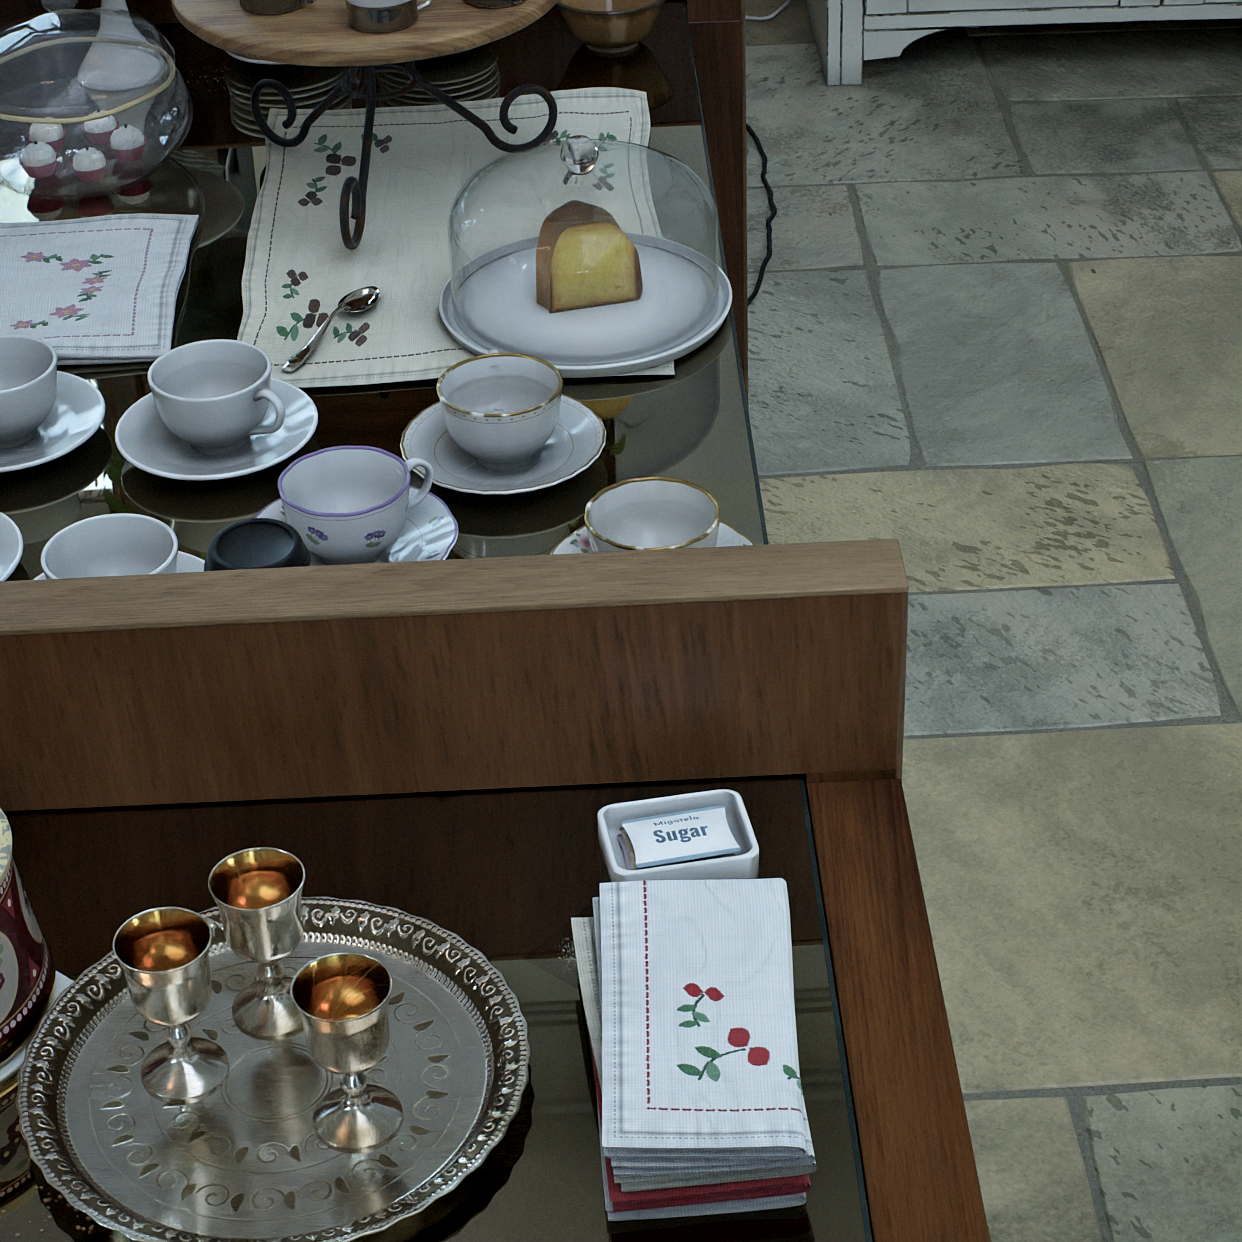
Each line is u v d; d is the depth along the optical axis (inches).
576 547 72.23
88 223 89.69
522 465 76.54
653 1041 54.61
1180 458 114.48
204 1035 57.97
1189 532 109.62
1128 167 137.69
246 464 76.41
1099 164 138.06
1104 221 132.73
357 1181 54.35
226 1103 56.27
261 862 57.44
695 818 62.36
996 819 95.02
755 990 55.89
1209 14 145.18
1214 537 109.27
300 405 78.80
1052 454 114.91
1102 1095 83.77
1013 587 106.90
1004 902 91.37
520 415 74.46
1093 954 89.08
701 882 58.71
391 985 53.69
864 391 119.68
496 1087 56.03
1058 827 94.55
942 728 99.44
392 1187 54.19
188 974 54.61
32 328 83.85
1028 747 98.35
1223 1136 82.08
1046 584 106.91
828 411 118.35
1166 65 148.29
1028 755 97.96
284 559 65.59
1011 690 101.22
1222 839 93.70
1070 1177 80.96
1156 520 110.58
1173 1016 86.51
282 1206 53.84
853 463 114.74
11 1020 57.23
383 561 72.77
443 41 82.80
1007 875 92.52
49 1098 56.08
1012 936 89.95
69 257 87.86
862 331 124.19
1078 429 116.53
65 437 78.16
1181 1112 82.99
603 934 57.30
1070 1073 84.57
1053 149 139.68
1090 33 152.21
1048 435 116.20
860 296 126.99
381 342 82.95
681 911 57.81
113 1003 58.79
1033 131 141.55
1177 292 126.48
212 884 56.59
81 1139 55.50
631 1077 53.77
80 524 70.42
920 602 106.11
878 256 130.27
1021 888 91.94
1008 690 101.22
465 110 91.54
